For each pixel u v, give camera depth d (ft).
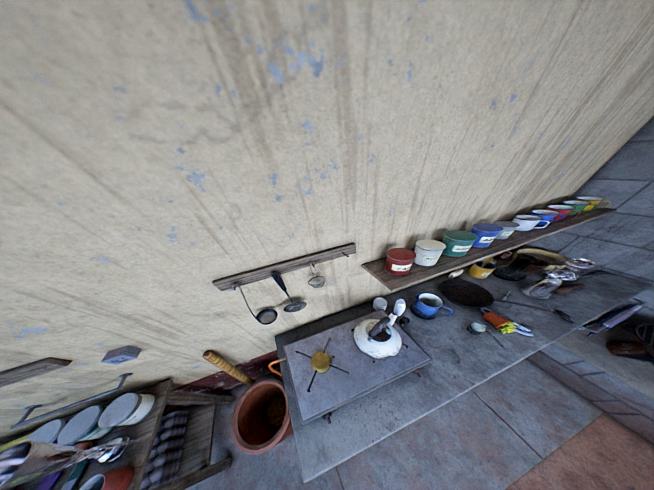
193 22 0.724
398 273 2.067
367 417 1.932
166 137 0.925
